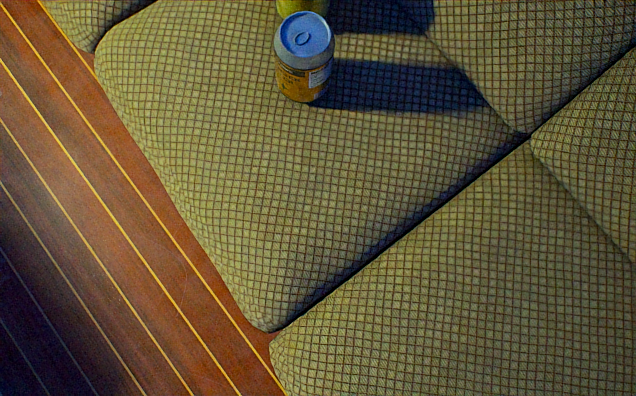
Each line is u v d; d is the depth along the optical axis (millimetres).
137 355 1071
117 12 798
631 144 666
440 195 748
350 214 723
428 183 741
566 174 717
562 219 727
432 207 748
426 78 767
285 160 734
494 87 739
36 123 1175
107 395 1052
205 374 1066
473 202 740
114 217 1133
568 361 681
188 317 1090
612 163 680
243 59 765
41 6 1240
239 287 728
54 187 1144
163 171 765
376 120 752
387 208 730
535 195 736
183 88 755
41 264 1106
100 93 1195
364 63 770
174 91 755
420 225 741
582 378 678
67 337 1075
